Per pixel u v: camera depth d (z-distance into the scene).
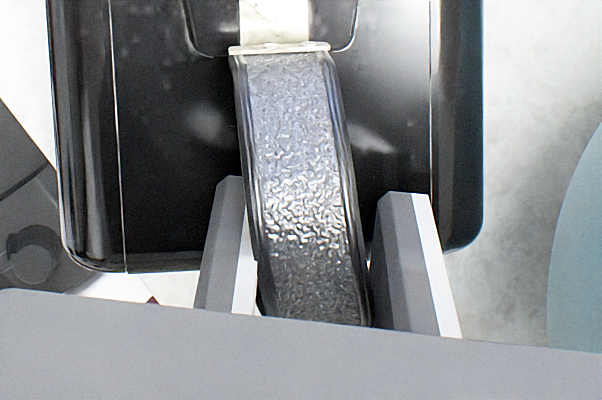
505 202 0.309
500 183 0.308
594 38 0.301
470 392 0.123
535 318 0.315
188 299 0.311
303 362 0.127
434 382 0.125
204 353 0.128
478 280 0.313
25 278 0.935
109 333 0.130
